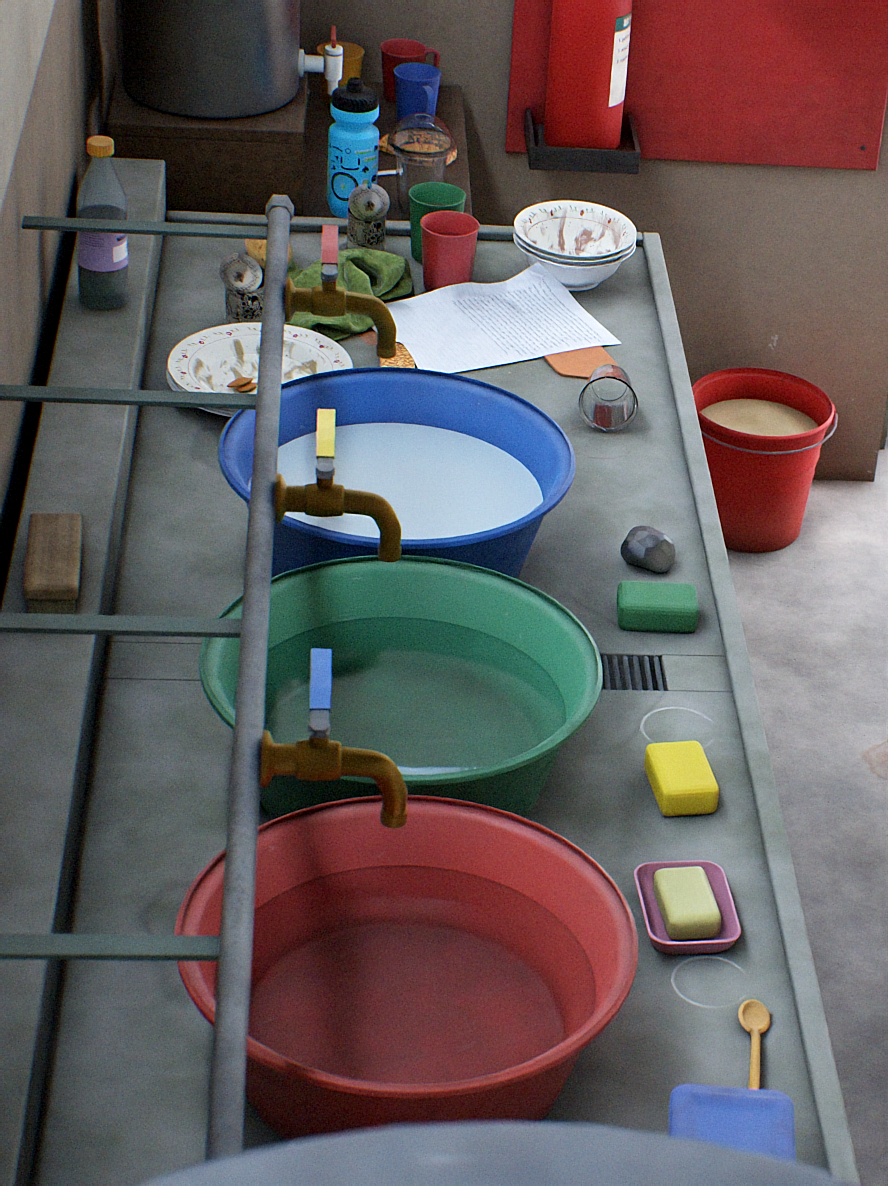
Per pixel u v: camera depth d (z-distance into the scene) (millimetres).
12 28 2971
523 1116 2325
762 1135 2303
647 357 3639
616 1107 2418
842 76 4604
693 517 3298
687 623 3067
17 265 3081
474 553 2965
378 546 2638
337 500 2589
